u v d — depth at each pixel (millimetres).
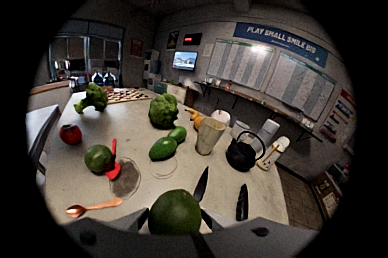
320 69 522
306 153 981
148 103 564
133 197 124
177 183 177
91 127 225
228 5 885
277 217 119
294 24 482
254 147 369
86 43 914
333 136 575
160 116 298
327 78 478
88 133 199
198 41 1514
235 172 241
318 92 655
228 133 472
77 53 877
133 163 186
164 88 2029
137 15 1314
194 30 1473
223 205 151
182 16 1438
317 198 580
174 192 81
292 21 475
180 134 273
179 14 1445
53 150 93
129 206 108
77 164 116
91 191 95
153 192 146
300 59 683
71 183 80
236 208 145
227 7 917
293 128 1083
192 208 68
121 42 1586
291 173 1215
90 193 91
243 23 949
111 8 756
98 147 127
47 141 331
